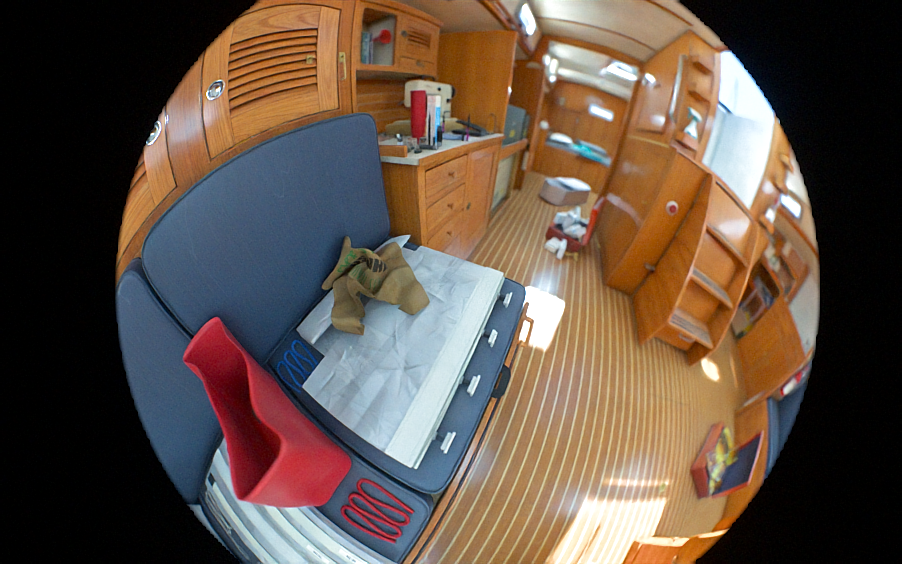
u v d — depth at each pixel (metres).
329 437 0.291
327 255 0.471
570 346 0.983
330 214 0.433
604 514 0.406
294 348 0.396
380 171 0.538
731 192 0.465
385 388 0.343
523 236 1.618
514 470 0.596
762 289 0.679
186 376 0.116
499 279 0.553
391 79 0.767
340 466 0.225
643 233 0.960
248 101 0.140
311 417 0.308
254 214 0.246
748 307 0.993
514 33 0.571
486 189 1.248
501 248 1.478
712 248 0.644
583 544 0.319
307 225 0.380
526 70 1.290
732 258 0.570
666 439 0.586
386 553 0.147
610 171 1.683
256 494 0.062
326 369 0.346
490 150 1.013
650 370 0.878
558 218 1.605
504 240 1.551
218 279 0.201
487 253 1.424
